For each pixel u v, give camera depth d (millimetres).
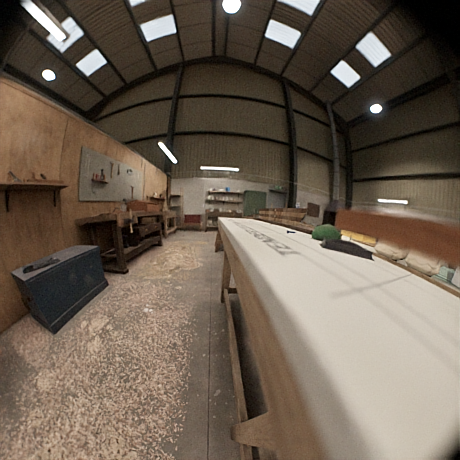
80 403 198
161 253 2539
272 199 5632
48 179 618
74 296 787
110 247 2087
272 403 57
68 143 735
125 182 2265
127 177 2293
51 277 561
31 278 375
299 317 54
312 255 158
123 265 1607
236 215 5141
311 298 68
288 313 62
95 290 1075
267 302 91
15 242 396
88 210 1447
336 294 68
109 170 1697
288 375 54
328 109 3139
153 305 1118
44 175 557
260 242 218
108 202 1891
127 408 289
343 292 69
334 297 66
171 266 1958
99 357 505
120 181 2092
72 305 745
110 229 2052
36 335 363
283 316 66
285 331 61
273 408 53
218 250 2786
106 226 1930
